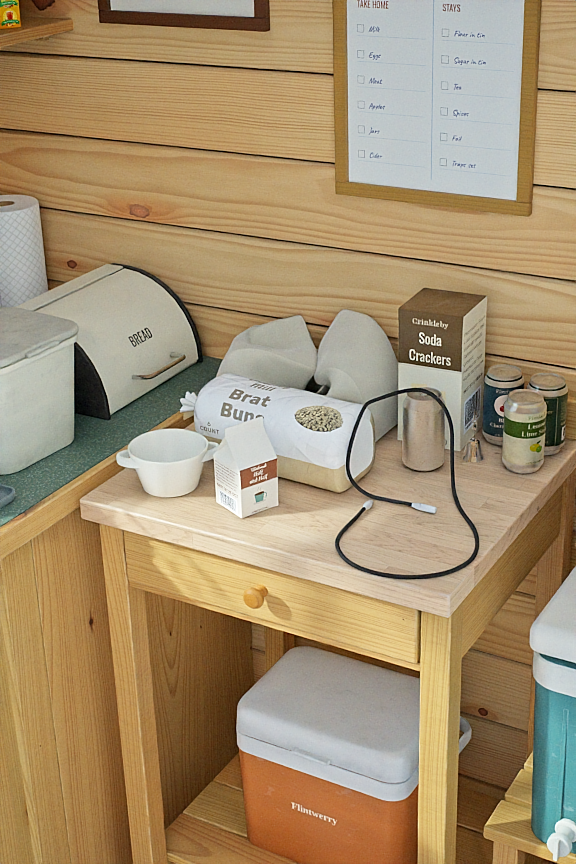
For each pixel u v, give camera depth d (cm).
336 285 238.9
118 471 221.3
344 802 228.8
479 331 218.8
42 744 224.2
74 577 223.1
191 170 245.2
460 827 248.3
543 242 216.0
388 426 226.4
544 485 208.7
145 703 227.7
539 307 220.7
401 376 219.9
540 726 197.9
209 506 205.9
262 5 223.4
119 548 213.7
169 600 250.5
